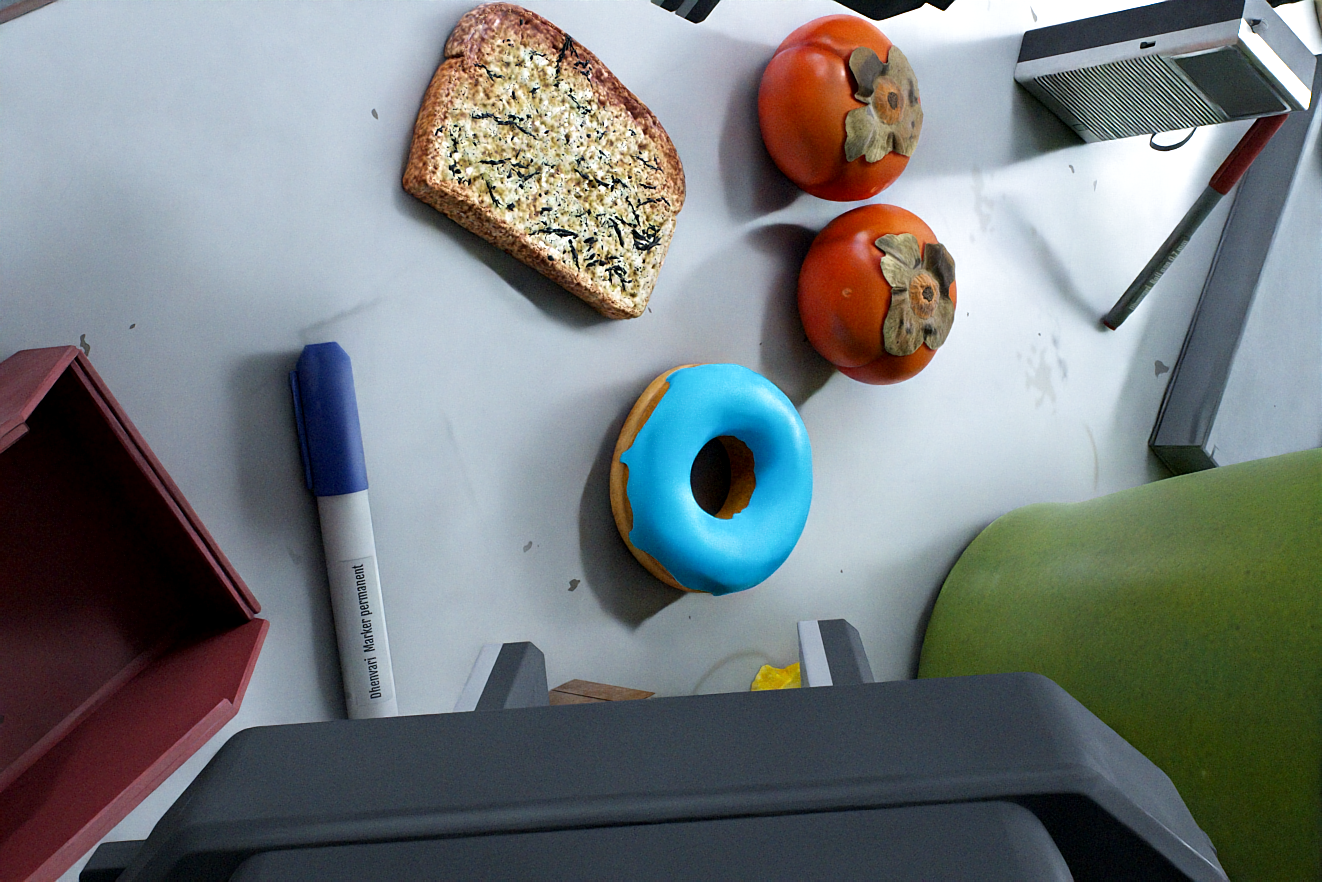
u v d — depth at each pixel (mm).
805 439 684
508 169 610
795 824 160
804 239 735
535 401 632
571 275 626
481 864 157
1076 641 694
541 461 634
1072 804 161
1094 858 163
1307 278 1043
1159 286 933
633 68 667
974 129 819
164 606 524
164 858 165
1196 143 962
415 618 594
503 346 622
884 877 150
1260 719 607
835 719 176
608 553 656
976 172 820
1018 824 157
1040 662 708
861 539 759
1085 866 163
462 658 608
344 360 555
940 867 150
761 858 154
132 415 523
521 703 223
